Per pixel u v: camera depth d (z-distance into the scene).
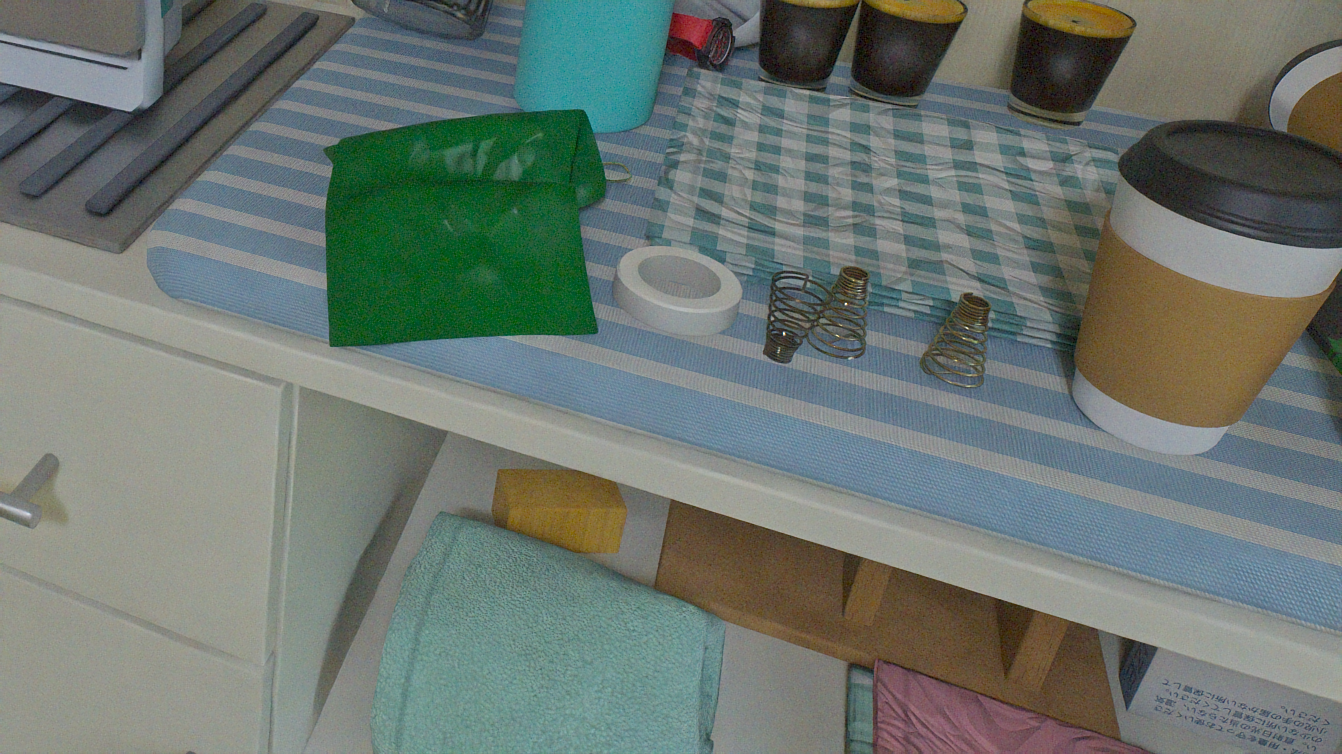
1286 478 0.422
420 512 0.888
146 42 0.660
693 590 0.814
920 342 0.487
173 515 0.584
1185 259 0.398
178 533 0.588
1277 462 0.429
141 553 0.604
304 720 0.700
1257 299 0.390
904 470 0.430
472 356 0.485
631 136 0.644
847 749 0.711
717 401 0.454
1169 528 0.402
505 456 0.944
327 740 0.721
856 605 0.789
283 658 0.623
